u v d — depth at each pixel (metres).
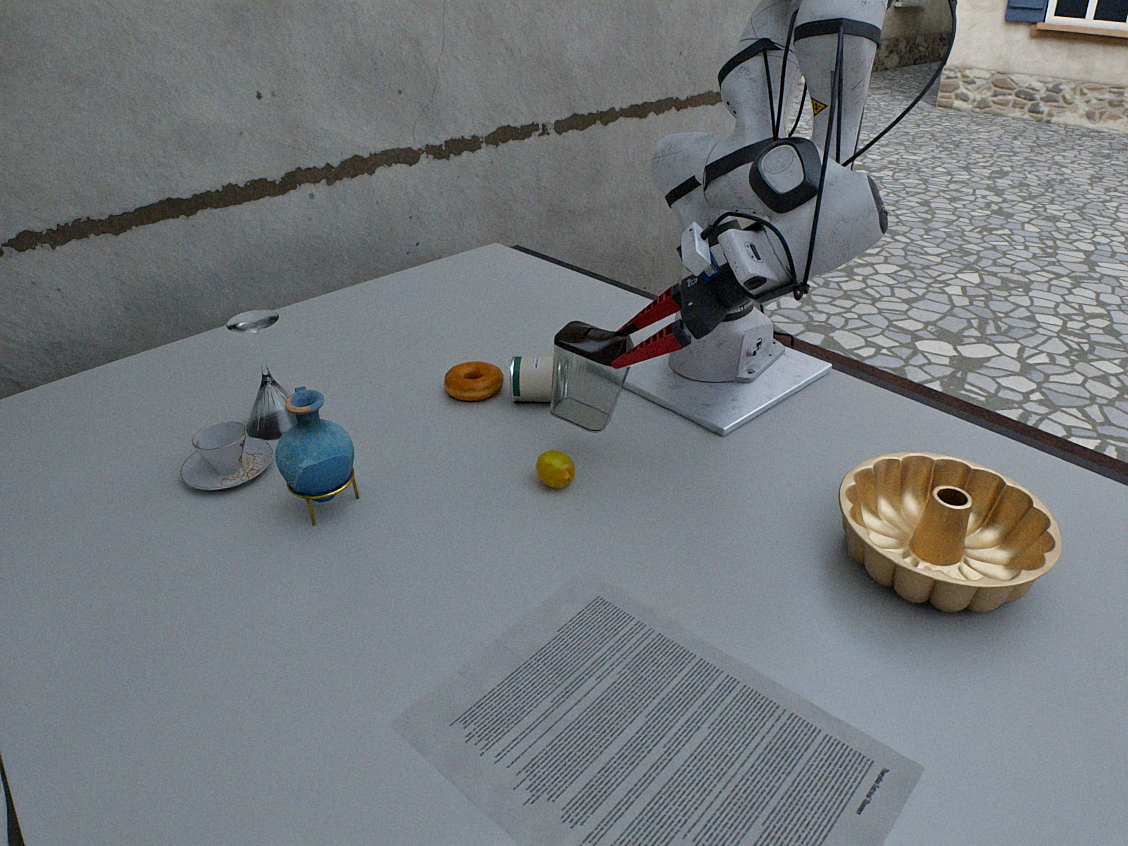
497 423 1.209
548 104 2.146
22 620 0.854
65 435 1.215
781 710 0.733
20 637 0.831
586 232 2.445
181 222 1.603
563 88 2.160
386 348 1.455
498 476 1.086
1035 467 1.063
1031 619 0.817
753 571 0.904
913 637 0.805
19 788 0.665
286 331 1.540
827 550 0.930
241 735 0.722
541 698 0.756
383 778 0.681
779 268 0.874
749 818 0.638
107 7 1.349
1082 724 0.696
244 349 1.473
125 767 0.689
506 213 2.198
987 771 0.662
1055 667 0.758
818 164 0.868
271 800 0.662
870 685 0.753
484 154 2.068
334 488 0.985
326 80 1.696
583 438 1.165
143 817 0.645
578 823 0.640
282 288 1.823
